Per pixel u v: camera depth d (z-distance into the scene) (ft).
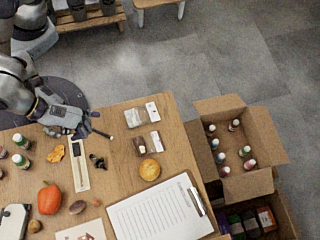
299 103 7.133
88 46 7.453
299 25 8.009
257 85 7.264
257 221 5.465
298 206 6.229
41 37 4.305
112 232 3.424
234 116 5.206
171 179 3.664
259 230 5.292
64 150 3.744
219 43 7.675
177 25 7.826
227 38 7.744
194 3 8.124
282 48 7.705
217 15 8.008
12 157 3.375
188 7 8.064
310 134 6.847
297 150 6.688
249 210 5.424
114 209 3.503
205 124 5.206
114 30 7.671
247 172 4.985
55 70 7.156
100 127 3.888
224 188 4.469
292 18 8.087
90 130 3.052
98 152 3.763
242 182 4.504
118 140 3.834
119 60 7.347
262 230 5.367
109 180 3.639
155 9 7.986
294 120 6.960
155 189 3.610
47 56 7.288
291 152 6.664
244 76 7.342
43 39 4.314
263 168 4.824
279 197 5.099
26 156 3.704
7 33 2.943
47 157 3.665
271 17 8.066
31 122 6.154
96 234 3.398
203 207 3.516
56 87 6.819
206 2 8.156
